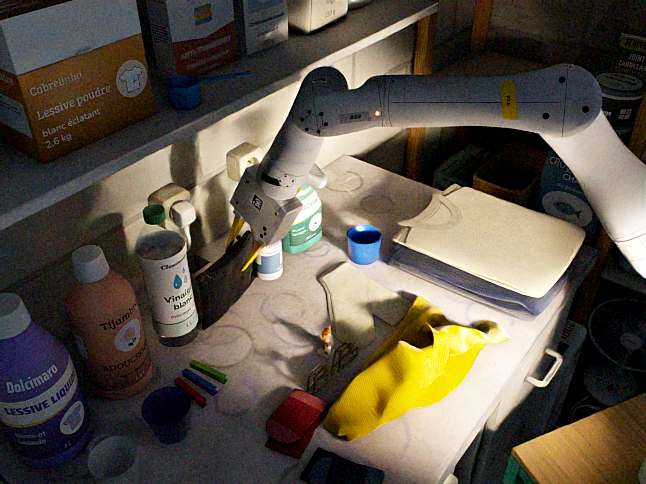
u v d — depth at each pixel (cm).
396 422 97.2
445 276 118.7
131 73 80.0
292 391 100.2
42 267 102.9
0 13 66.5
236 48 99.7
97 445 94.2
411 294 120.4
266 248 118.9
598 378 214.7
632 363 223.0
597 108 76.8
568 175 171.1
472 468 127.4
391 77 84.2
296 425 94.8
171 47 89.9
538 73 77.5
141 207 115.1
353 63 152.3
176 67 91.6
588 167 84.1
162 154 114.3
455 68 187.7
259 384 103.2
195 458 92.4
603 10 173.7
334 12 112.3
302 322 114.6
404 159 193.6
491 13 193.7
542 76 77.2
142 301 119.3
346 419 94.6
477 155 203.5
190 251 130.3
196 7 90.4
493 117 79.9
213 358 107.8
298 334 112.2
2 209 67.7
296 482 89.2
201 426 96.8
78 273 88.5
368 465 91.2
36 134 72.7
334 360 105.3
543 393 166.3
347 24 114.3
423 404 99.3
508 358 107.4
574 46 183.3
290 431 94.1
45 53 70.0
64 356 86.0
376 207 143.8
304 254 130.3
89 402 100.6
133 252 117.6
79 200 103.6
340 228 137.5
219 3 93.5
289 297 119.9
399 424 96.9
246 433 95.7
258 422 97.3
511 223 127.1
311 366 106.2
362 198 146.8
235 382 103.6
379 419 93.9
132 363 97.6
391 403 94.2
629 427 109.5
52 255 103.4
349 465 89.4
